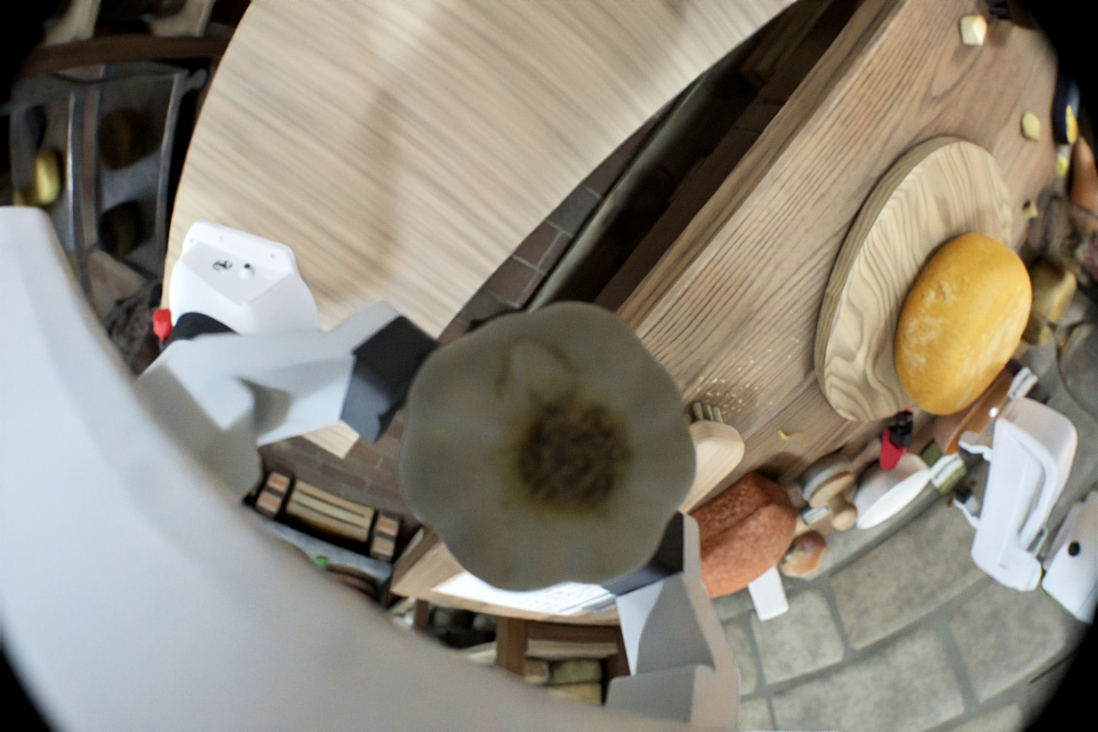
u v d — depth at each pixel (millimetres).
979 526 162
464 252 341
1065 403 166
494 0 196
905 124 127
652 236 359
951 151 111
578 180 301
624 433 51
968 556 265
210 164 246
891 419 315
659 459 51
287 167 267
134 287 971
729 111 610
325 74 219
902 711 223
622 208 766
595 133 274
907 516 403
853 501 385
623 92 250
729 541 321
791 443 320
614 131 272
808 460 345
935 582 300
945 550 309
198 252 275
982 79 80
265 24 173
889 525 428
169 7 264
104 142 428
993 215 129
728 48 215
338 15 186
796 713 379
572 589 525
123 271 912
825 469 329
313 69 214
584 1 198
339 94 234
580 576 50
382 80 232
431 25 206
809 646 445
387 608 1798
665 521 54
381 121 256
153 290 940
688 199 322
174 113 527
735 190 191
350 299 365
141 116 487
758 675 496
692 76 236
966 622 216
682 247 223
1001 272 104
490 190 305
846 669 358
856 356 219
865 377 234
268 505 1545
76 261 405
